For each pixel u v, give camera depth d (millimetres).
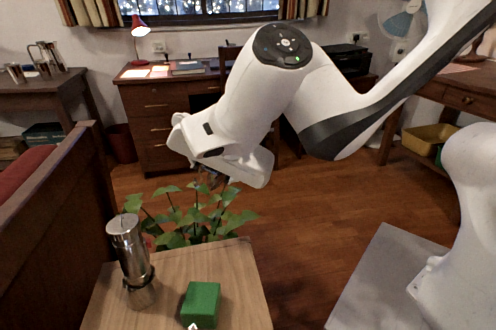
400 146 1987
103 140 2426
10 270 452
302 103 370
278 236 1551
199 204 1004
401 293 639
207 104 2460
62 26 2069
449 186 1904
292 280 1314
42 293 568
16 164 667
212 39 2266
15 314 493
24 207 494
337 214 1691
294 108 381
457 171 480
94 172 850
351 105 349
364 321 588
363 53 1993
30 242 499
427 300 589
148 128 1898
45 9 2013
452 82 1484
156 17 2248
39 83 1763
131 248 464
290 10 2110
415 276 674
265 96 322
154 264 611
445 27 318
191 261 612
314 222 1637
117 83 1713
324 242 1505
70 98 1911
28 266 524
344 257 1419
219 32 2251
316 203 1786
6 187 588
